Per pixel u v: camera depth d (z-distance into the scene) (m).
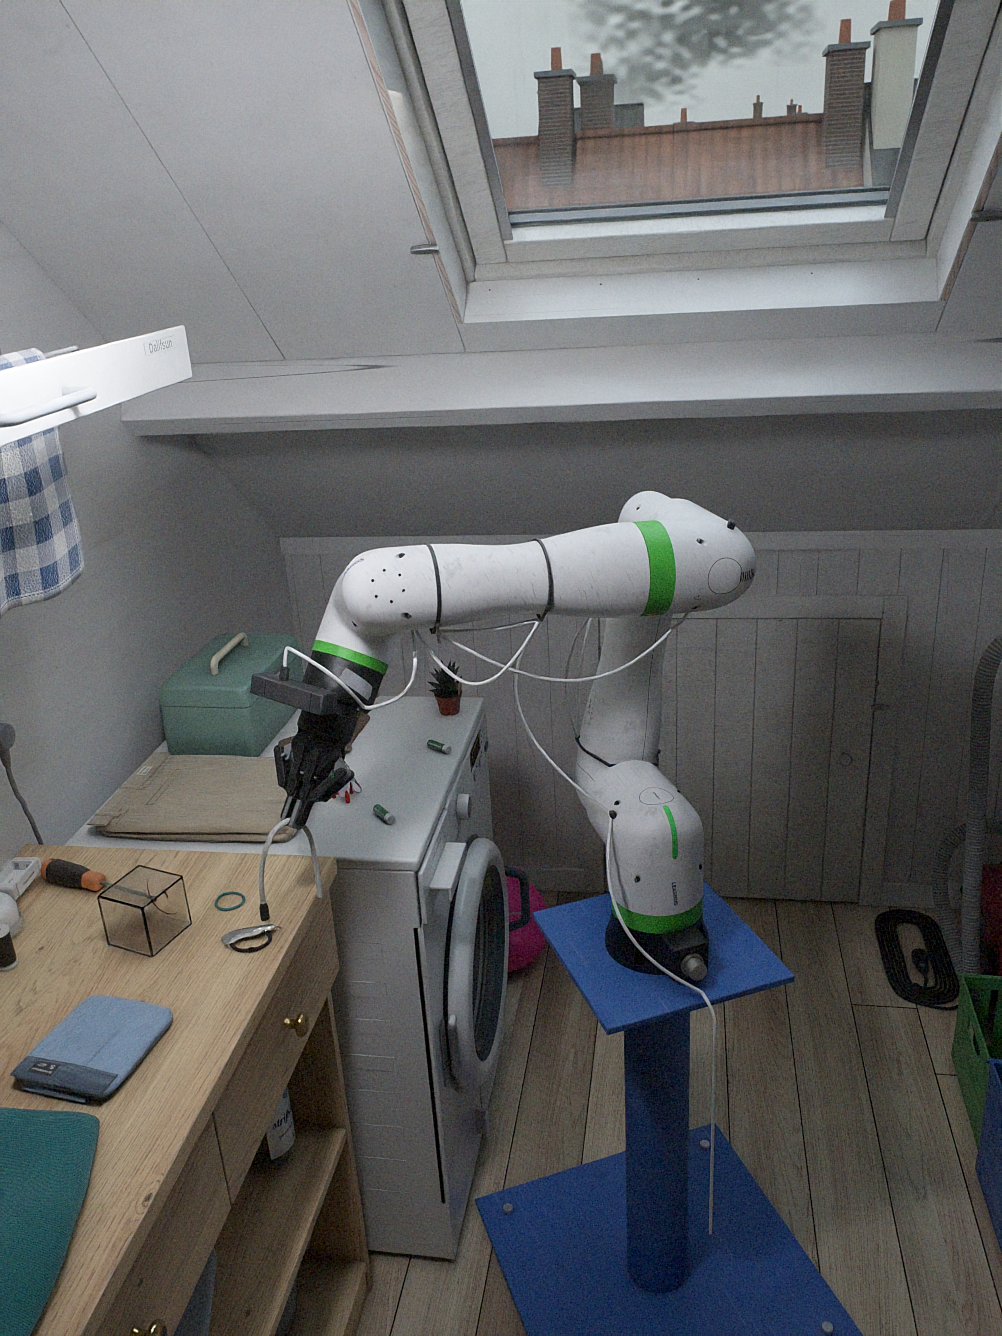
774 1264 1.920
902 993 2.555
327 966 1.617
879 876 2.843
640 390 1.820
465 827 2.016
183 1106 1.171
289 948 1.426
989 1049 2.332
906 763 2.725
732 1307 1.851
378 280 1.714
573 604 1.378
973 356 1.739
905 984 2.590
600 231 1.738
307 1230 1.607
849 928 2.799
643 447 2.190
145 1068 1.228
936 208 1.632
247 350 1.931
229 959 1.401
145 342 1.147
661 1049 1.680
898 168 1.561
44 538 1.160
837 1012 2.517
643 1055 1.694
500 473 2.339
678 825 1.523
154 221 1.608
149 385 1.156
